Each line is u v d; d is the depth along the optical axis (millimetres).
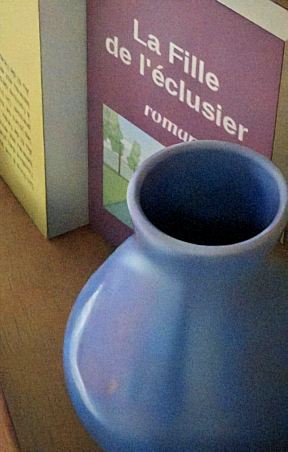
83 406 519
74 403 527
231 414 493
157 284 486
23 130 651
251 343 489
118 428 506
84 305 526
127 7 566
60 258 667
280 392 499
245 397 493
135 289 495
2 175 708
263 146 540
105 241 676
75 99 625
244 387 492
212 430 494
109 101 611
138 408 498
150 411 497
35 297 648
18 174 682
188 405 492
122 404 502
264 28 507
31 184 668
